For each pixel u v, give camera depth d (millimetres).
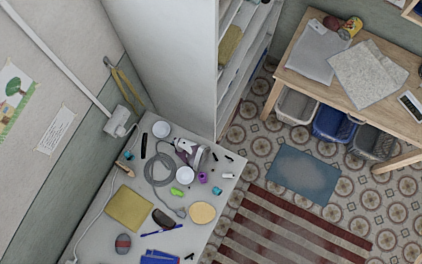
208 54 955
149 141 1705
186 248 1586
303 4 1900
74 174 1345
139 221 1612
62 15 856
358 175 2454
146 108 1764
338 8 1798
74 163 1301
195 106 1485
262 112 2400
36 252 1335
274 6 1895
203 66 1048
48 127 1029
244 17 1210
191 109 1560
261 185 2444
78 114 1160
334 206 2406
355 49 1805
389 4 1598
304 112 2519
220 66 1156
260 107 2578
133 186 1654
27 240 1221
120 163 1526
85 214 1626
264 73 2641
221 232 2372
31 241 1254
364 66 1783
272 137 2524
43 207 1229
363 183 2441
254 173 2464
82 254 1584
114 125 1395
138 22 983
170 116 1899
